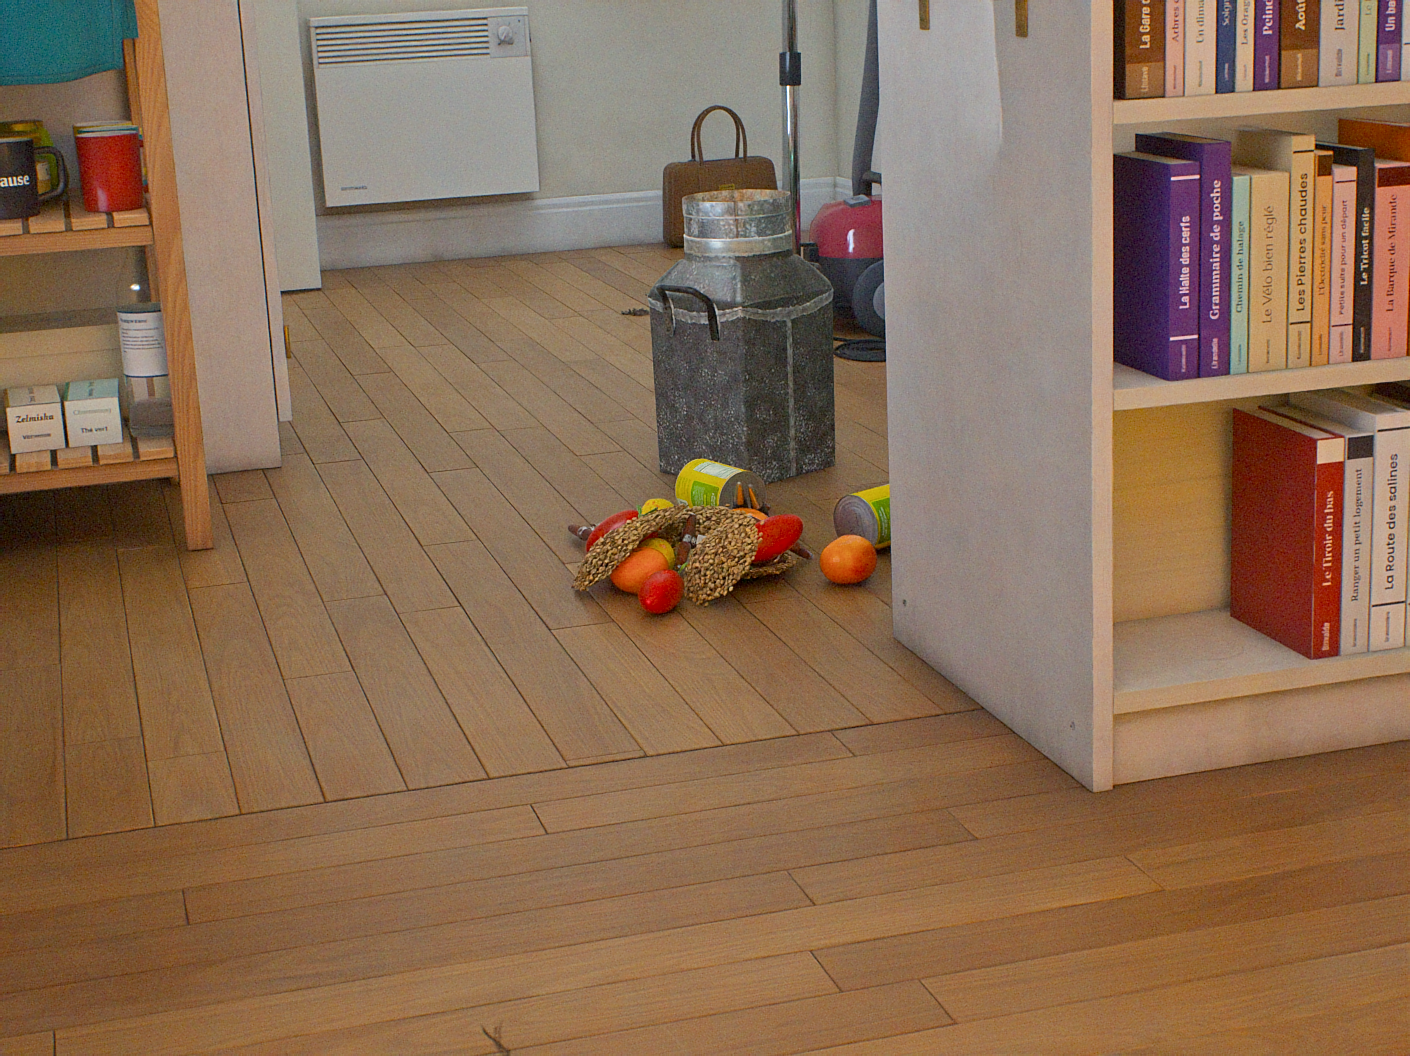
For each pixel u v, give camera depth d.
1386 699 2.080
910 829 1.943
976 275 2.127
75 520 3.155
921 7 2.176
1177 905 1.771
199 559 2.921
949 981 1.661
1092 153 1.863
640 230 5.729
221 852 1.962
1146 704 1.998
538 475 3.297
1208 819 1.935
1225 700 2.032
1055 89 1.914
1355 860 1.839
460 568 2.823
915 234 2.268
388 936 1.779
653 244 5.718
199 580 2.822
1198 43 1.879
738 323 3.095
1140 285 1.975
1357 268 1.970
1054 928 1.741
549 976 1.698
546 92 5.597
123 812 2.064
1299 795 1.978
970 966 1.684
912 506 2.364
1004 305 2.071
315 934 1.789
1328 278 1.964
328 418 3.767
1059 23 1.892
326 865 1.923
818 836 1.937
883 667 2.371
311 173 5.483
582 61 5.604
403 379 4.078
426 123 5.435
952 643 2.297
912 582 2.390
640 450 3.427
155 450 2.921
